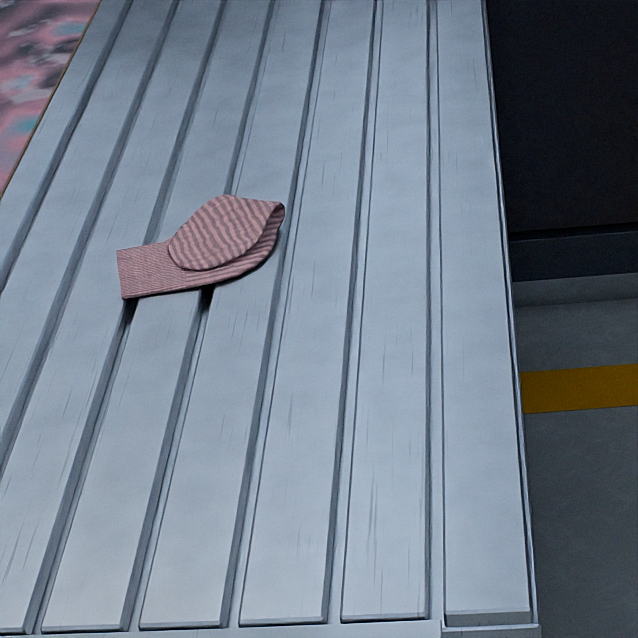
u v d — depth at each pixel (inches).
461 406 34.59
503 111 84.00
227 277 40.58
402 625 29.02
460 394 34.99
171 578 30.82
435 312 38.94
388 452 33.48
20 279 42.16
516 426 33.73
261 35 55.43
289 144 47.32
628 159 85.34
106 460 34.51
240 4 58.48
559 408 81.98
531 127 84.48
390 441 33.81
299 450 33.94
